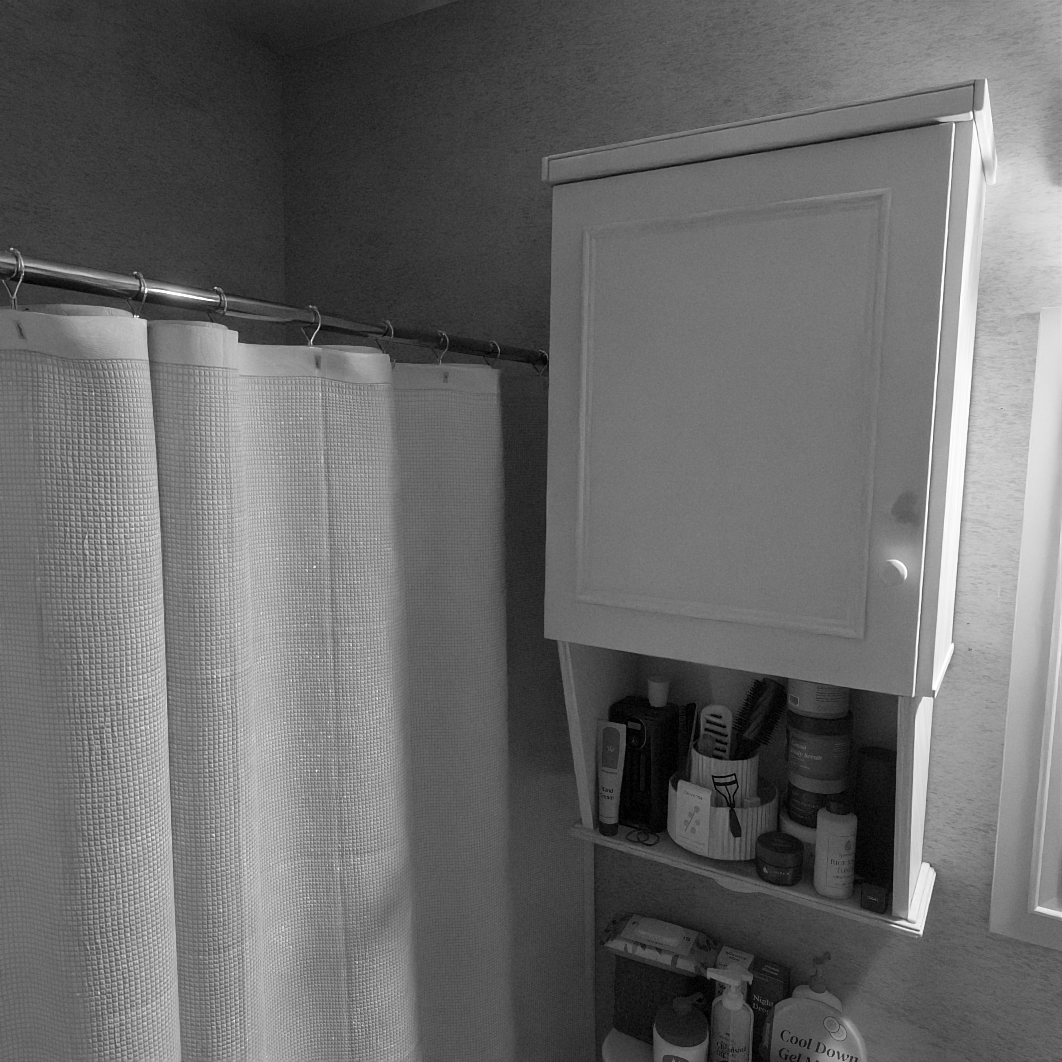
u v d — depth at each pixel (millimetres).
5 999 795
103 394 760
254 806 929
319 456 1051
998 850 1252
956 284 986
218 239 1785
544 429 1536
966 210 974
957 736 1291
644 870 1594
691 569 1163
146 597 793
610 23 1481
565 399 1248
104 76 1548
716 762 1333
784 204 1053
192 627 856
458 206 1682
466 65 1643
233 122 1796
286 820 1080
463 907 1344
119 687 779
